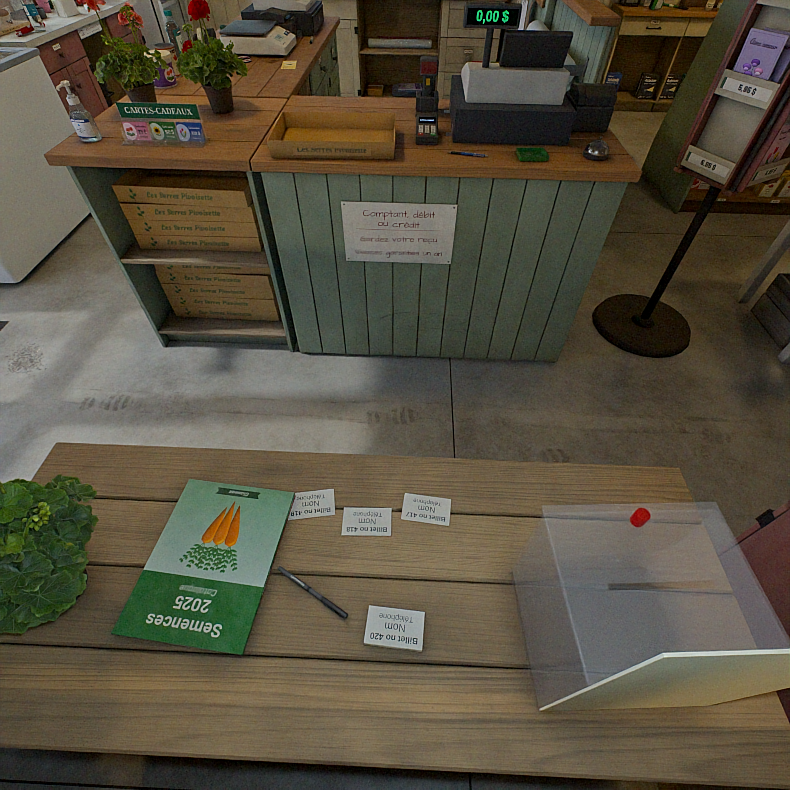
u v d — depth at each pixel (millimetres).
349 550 783
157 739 609
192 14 1509
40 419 1916
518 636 697
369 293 1891
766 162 1610
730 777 589
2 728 615
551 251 1707
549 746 608
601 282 2619
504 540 798
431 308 1938
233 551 763
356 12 3915
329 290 1888
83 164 1500
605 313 2376
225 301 2113
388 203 1586
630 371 2144
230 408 1967
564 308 1909
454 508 837
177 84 1996
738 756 603
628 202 3279
